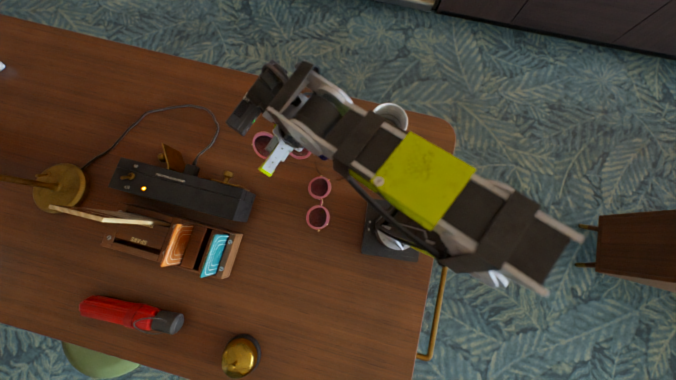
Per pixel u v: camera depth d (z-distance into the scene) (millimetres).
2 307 652
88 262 669
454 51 1785
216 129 735
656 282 1142
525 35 1801
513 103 1706
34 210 697
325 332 630
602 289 1481
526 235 222
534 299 1475
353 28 1831
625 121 1671
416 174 255
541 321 1453
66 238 682
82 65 779
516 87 1727
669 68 1737
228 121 391
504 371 1408
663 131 1655
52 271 666
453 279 1501
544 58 1765
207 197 604
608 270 1275
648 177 1600
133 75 771
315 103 298
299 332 631
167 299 649
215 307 644
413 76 1753
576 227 1548
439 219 237
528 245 220
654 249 1115
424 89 1734
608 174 1607
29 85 769
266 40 1822
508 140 1657
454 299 1480
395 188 255
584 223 1552
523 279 212
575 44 1782
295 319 636
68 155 726
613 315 1455
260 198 695
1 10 1895
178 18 1865
